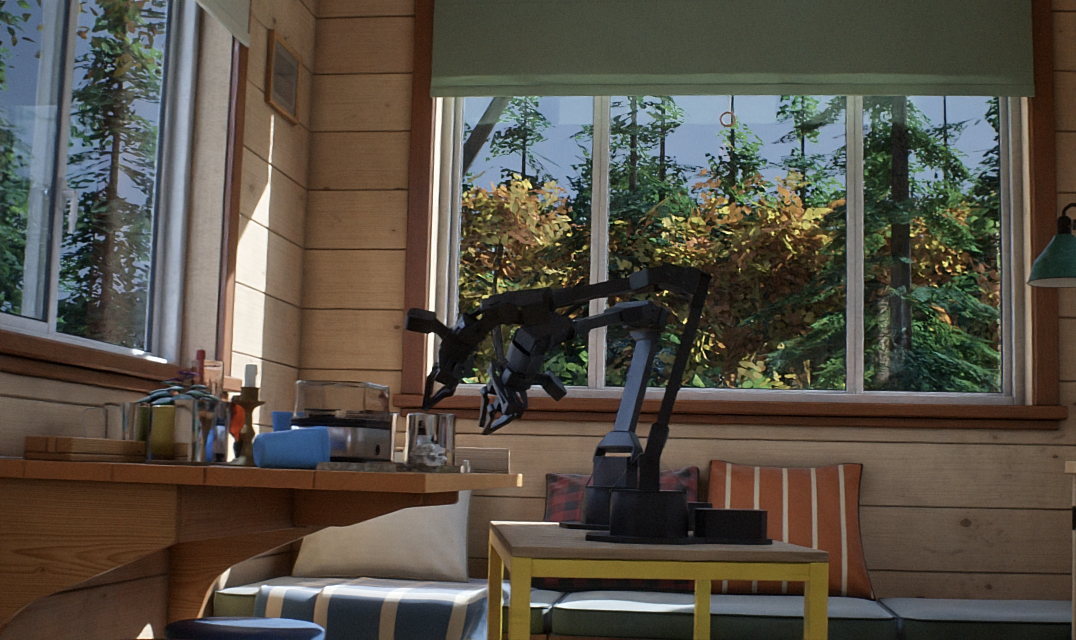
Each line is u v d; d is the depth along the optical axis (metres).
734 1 3.657
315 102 3.815
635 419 2.686
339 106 3.805
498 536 2.426
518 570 1.964
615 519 2.186
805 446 3.550
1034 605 3.138
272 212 3.493
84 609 2.446
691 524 2.640
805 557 1.994
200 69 3.175
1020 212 3.620
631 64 3.676
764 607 3.014
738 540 2.157
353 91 3.804
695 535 2.195
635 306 2.671
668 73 3.660
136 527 1.942
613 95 3.669
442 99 3.845
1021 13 3.555
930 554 3.481
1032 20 3.565
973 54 3.561
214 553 2.828
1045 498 3.458
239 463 2.268
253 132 3.336
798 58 3.619
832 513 3.367
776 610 2.952
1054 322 3.481
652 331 2.735
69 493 1.960
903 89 3.569
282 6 3.536
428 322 2.269
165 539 1.935
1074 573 2.774
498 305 2.249
